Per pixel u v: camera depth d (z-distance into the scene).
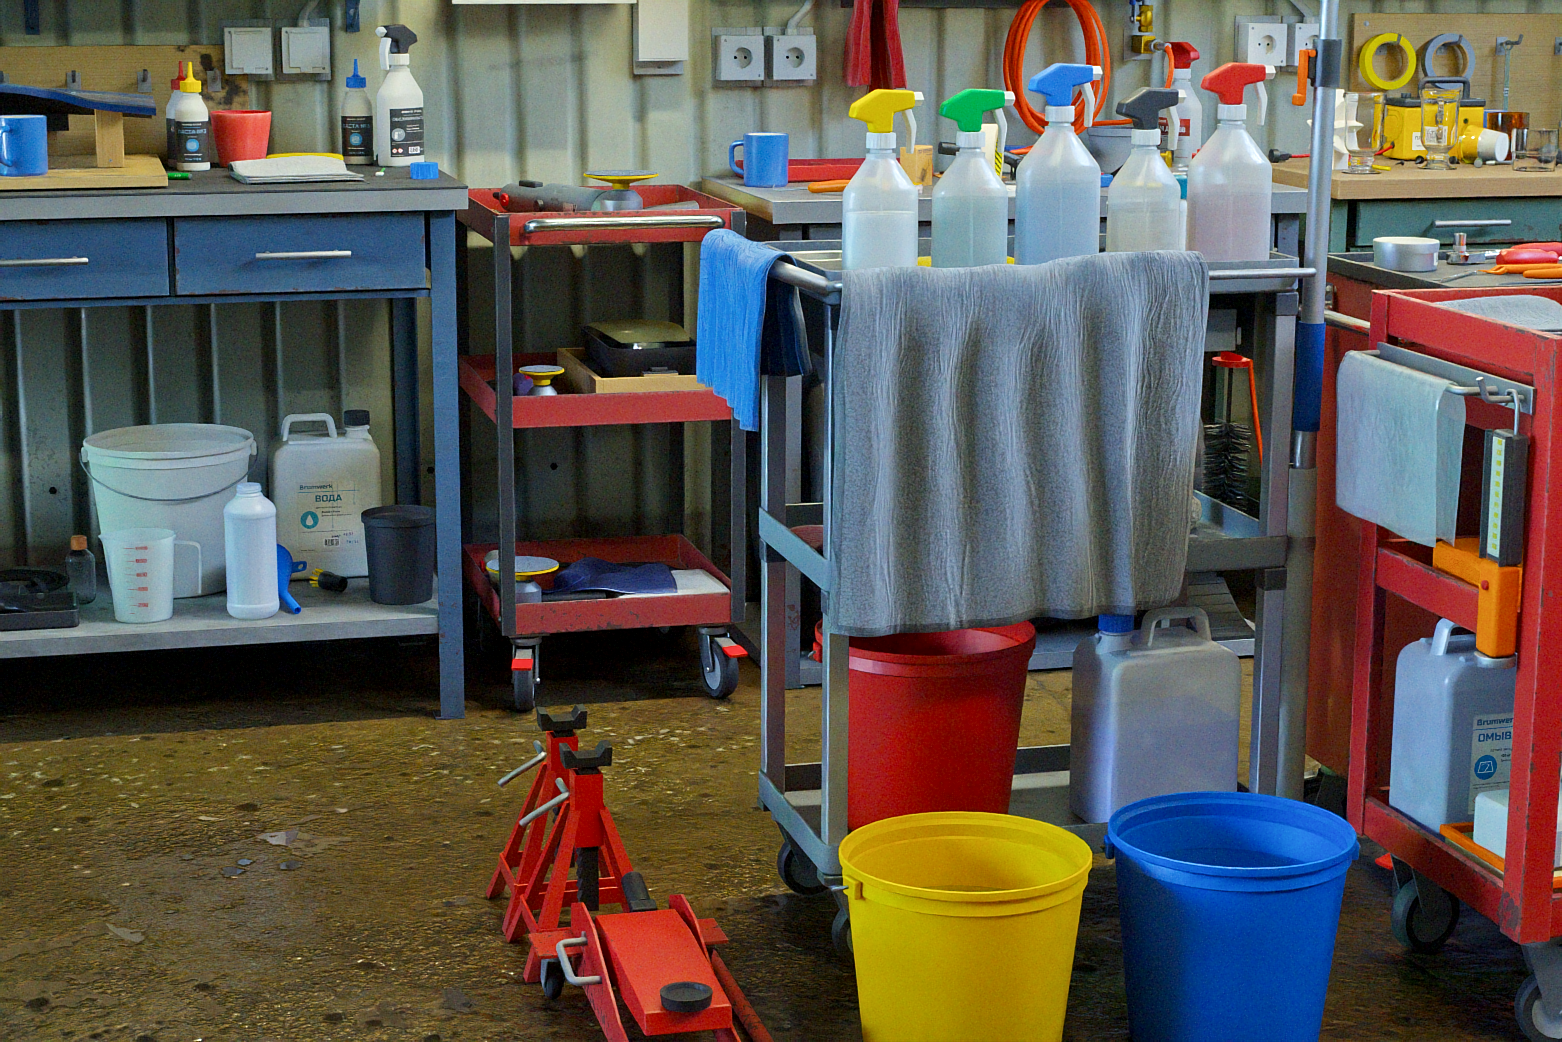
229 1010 3.334
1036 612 3.344
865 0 5.017
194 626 4.489
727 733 4.527
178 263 4.335
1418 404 3.559
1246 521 3.610
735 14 5.066
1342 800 3.939
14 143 4.292
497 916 3.664
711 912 3.684
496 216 4.469
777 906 3.708
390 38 4.747
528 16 4.971
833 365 3.292
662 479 5.206
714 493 5.204
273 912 3.677
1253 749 3.554
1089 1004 3.363
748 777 4.289
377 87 4.928
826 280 3.269
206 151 4.693
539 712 3.625
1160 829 3.325
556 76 5.006
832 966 3.489
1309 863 3.082
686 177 5.103
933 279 3.233
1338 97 5.049
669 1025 3.029
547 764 3.664
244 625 4.497
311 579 4.825
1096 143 5.179
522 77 4.996
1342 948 3.552
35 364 4.873
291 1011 3.335
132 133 4.818
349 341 5.006
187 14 4.826
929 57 5.184
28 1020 3.298
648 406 4.599
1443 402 3.348
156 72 4.808
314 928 3.617
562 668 4.948
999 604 3.314
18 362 4.870
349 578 4.837
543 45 4.988
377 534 4.615
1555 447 3.006
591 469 5.169
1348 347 3.748
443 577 4.552
